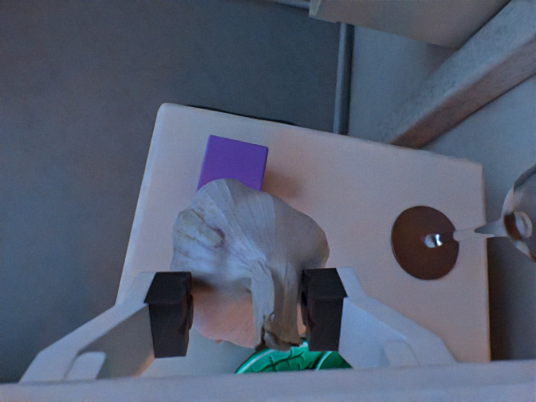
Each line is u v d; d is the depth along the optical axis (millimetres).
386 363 75
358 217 282
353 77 1031
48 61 913
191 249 114
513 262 382
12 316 768
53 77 905
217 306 111
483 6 386
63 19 947
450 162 309
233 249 111
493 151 437
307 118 1000
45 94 892
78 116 893
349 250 274
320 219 276
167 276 102
